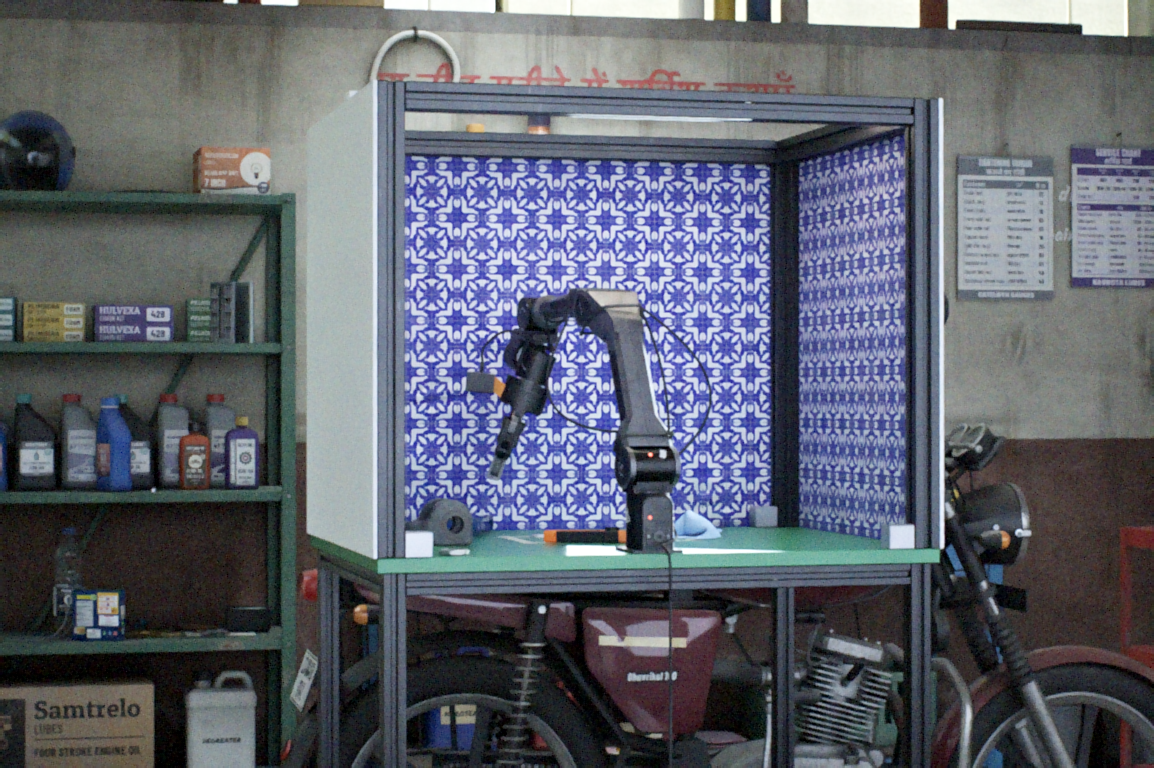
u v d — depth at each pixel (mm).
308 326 3985
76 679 6224
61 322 6172
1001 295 7019
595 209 4132
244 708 6268
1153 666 6146
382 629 3384
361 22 6611
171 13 6495
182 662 6488
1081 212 7078
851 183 3938
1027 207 7039
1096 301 7096
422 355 4055
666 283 4163
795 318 4180
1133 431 7120
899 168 3737
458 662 4481
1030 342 7048
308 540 6567
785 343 4176
